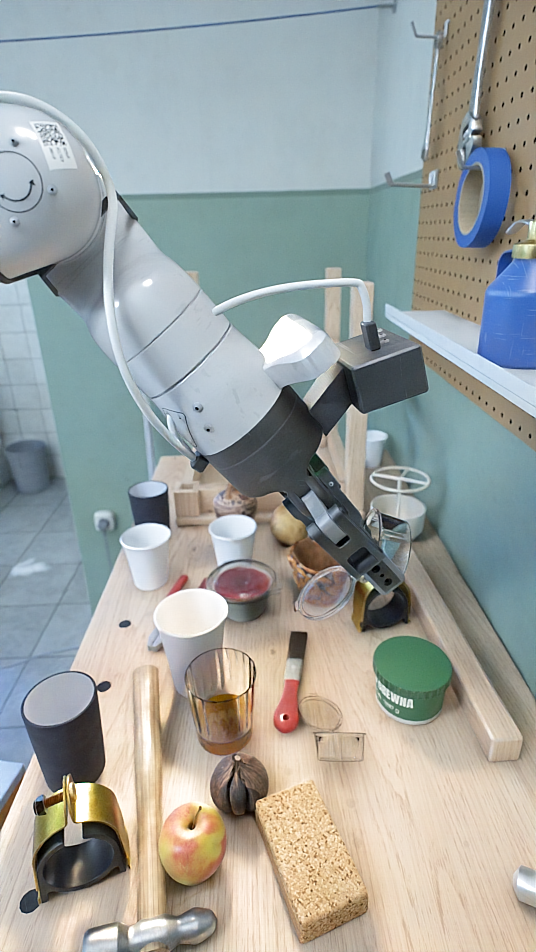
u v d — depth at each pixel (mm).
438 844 510
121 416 1802
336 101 1463
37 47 1401
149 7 1374
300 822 503
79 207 258
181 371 306
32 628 2090
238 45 1409
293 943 443
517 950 436
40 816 467
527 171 606
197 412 316
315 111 1471
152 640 753
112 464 1871
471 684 640
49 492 3192
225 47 1410
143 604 848
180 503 1047
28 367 3110
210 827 477
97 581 2064
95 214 270
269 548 988
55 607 2204
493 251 698
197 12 1380
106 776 582
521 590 699
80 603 2226
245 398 318
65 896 479
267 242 1599
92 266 322
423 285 997
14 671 1887
